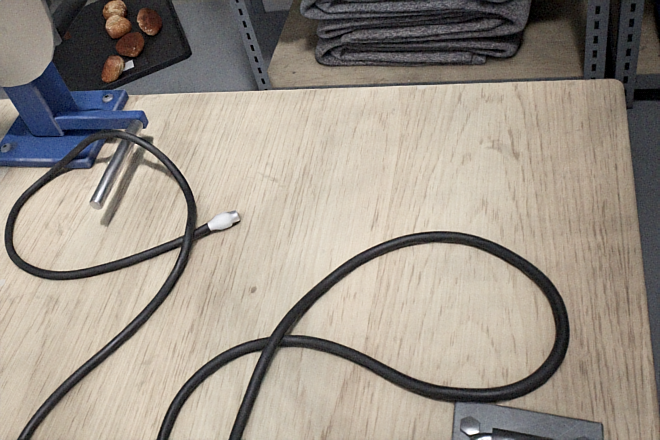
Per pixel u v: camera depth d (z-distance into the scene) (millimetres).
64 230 598
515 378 384
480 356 399
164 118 661
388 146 537
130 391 463
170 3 2548
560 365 381
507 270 431
